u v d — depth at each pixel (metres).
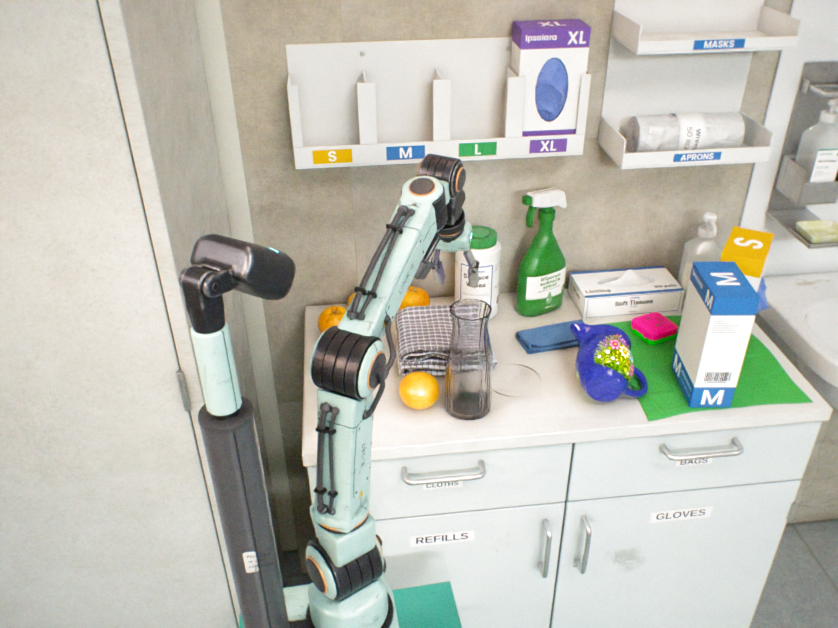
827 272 1.743
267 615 0.878
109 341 1.044
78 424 1.112
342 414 0.797
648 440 1.330
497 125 1.466
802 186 1.514
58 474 1.158
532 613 1.554
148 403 1.108
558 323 1.533
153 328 1.042
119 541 1.248
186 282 0.656
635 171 1.559
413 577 1.449
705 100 1.491
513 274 1.655
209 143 1.332
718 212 1.635
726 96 1.492
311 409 1.338
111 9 0.822
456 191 0.919
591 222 1.610
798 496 2.170
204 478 1.203
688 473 1.388
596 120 1.489
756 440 1.363
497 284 1.548
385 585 0.967
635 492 1.398
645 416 1.318
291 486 1.909
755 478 1.417
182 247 1.048
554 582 1.510
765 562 1.558
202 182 1.236
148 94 0.917
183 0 1.185
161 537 1.255
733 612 1.639
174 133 1.049
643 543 1.478
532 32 1.308
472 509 1.369
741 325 1.241
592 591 1.540
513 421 1.308
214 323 0.677
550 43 1.321
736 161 1.419
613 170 1.551
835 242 1.506
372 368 0.773
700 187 1.597
